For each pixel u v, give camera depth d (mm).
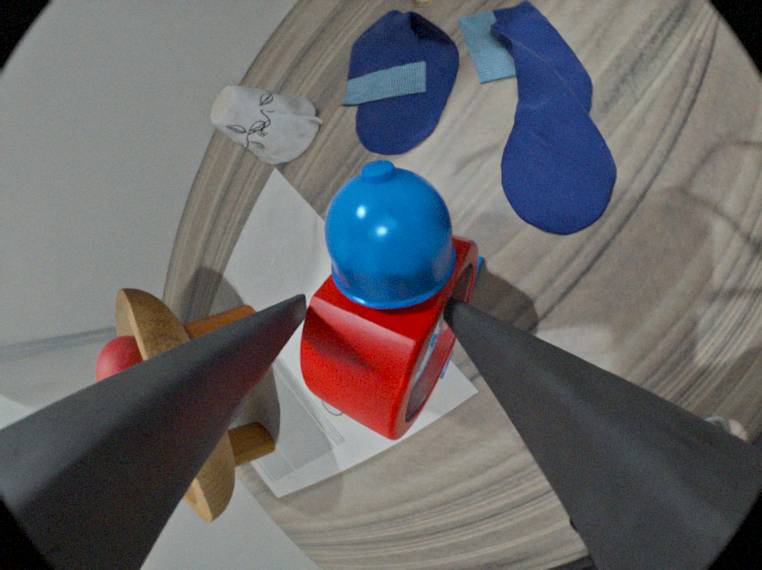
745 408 59
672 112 87
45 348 247
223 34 217
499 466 174
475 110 161
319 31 221
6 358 154
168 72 207
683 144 88
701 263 93
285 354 276
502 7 132
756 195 53
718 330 85
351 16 199
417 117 180
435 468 202
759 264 58
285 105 195
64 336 294
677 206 100
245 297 303
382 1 180
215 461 167
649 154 105
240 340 54
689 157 87
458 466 191
